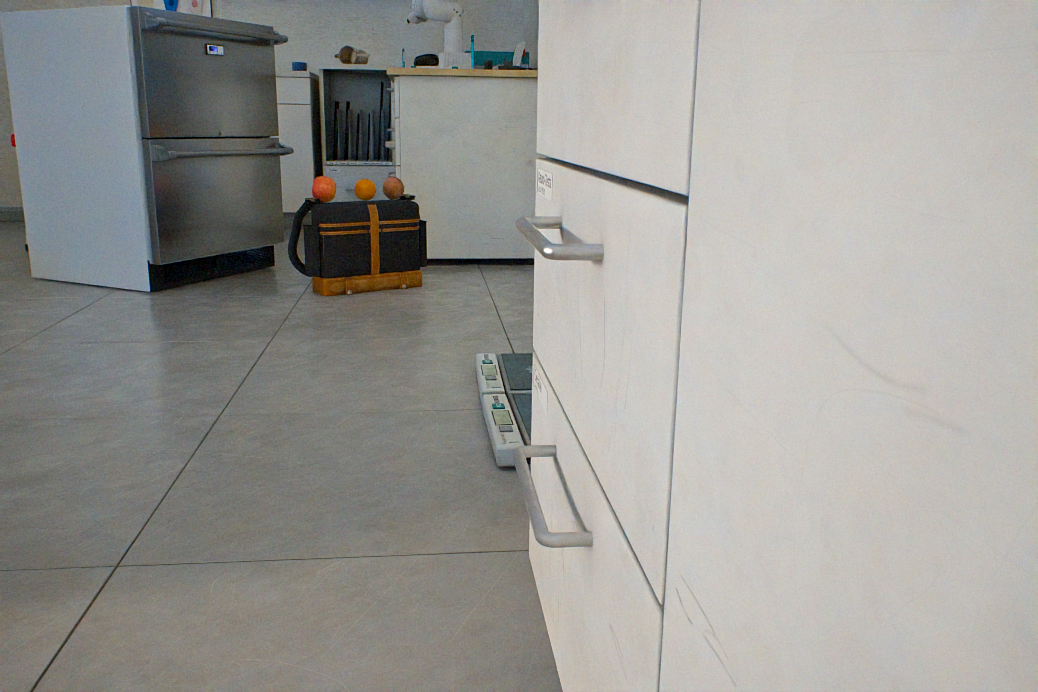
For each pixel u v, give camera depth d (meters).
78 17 2.698
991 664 0.169
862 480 0.218
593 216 0.557
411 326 2.420
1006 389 0.164
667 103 0.386
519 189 3.391
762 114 0.279
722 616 0.323
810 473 0.248
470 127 3.315
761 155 0.280
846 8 0.223
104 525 1.216
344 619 0.996
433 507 1.287
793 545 0.260
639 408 0.444
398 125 3.287
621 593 0.490
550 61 0.732
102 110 2.739
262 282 3.040
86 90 2.750
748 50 0.290
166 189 2.768
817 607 0.244
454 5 3.639
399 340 2.263
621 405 0.484
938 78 0.184
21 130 2.914
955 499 0.180
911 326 0.195
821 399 0.240
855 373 0.221
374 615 1.005
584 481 0.600
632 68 0.449
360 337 2.289
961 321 0.177
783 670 0.268
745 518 0.298
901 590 0.201
